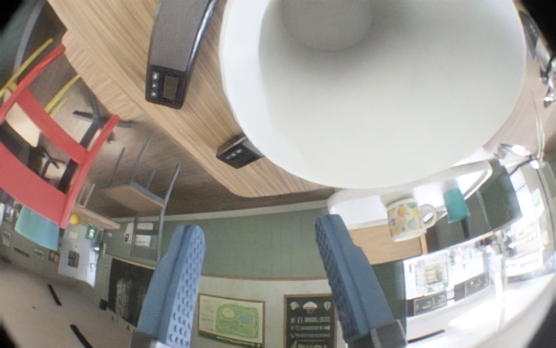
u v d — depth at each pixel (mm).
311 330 1485
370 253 717
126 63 110
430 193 344
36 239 353
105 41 84
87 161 392
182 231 78
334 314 1510
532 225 938
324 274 1778
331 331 1417
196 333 1771
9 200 1297
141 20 80
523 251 1063
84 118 889
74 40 208
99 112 904
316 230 91
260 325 1660
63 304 1534
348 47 105
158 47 92
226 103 162
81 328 1195
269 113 56
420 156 65
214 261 2252
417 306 2690
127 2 62
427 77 60
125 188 998
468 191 331
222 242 2355
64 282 2619
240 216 2466
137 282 2426
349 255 63
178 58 102
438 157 58
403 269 1606
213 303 1941
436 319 2154
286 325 1589
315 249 1949
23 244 1636
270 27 59
